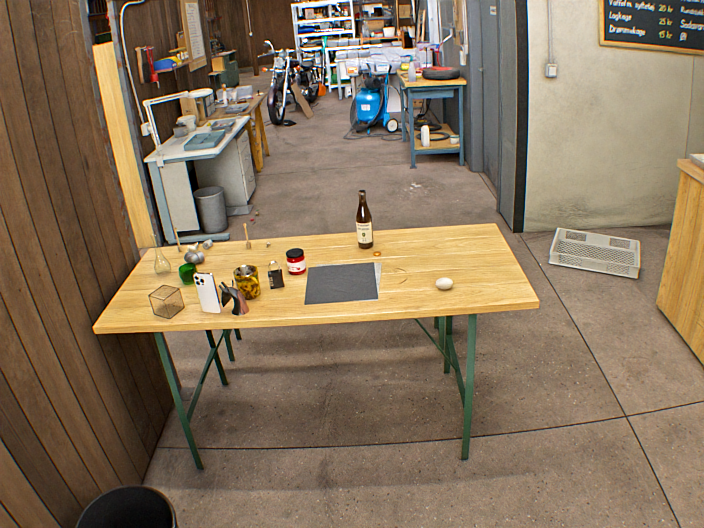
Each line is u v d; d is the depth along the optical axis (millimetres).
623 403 2078
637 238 3447
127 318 1666
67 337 1521
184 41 4536
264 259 1963
